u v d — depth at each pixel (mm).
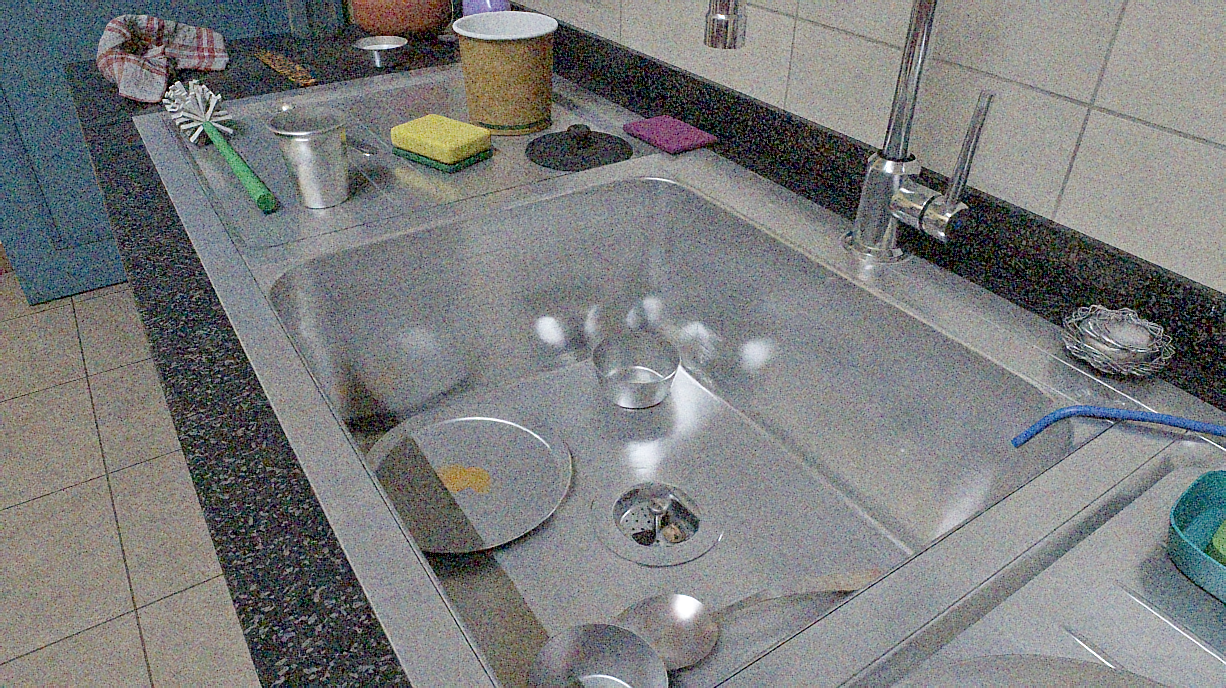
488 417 790
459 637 364
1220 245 527
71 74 1072
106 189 764
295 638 363
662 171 811
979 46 628
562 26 1111
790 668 353
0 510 1565
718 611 590
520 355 826
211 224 700
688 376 853
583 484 721
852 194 769
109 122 917
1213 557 401
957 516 613
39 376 1925
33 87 1943
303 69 1080
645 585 631
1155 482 462
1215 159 514
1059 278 619
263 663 352
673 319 863
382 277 700
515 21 931
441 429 778
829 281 660
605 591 625
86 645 1322
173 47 1093
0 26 1848
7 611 1372
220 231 689
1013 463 557
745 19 471
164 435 1758
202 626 1359
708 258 786
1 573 1438
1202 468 473
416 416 773
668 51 954
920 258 667
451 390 796
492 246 749
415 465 737
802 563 651
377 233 689
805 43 775
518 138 902
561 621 602
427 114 964
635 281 861
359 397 741
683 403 818
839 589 612
